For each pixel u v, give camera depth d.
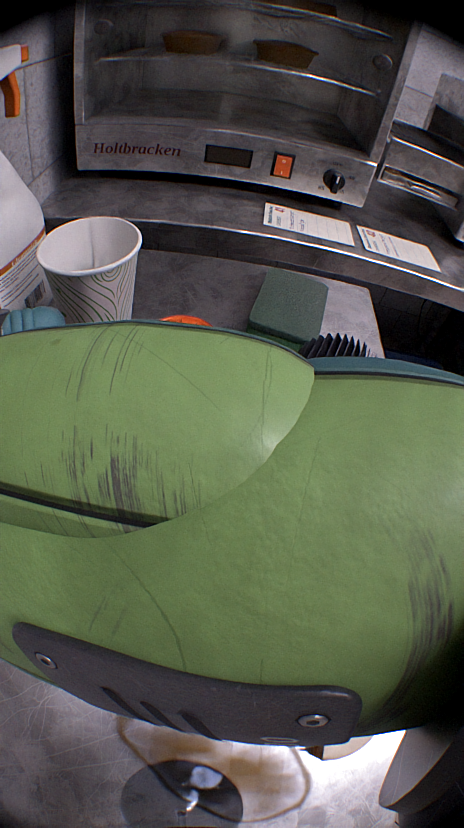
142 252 0.436
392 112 0.390
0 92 0.308
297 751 0.202
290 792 0.184
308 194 0.581
